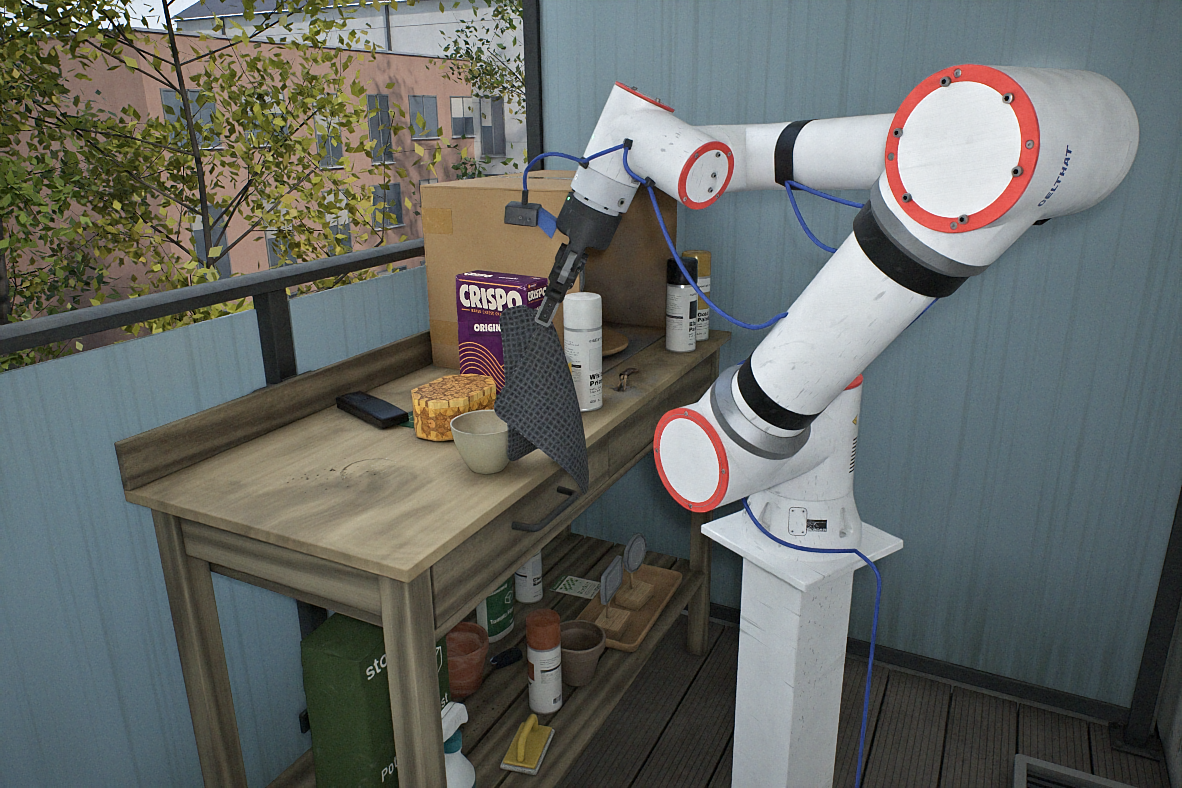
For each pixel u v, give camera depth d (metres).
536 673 1.571
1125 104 0.630
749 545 1.032
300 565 1.063
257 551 1.095
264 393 1.326
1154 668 1.771
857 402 0.971
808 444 0.930
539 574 1.954
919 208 0.628
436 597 1.035
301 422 1.389
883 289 0.690
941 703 1.983
